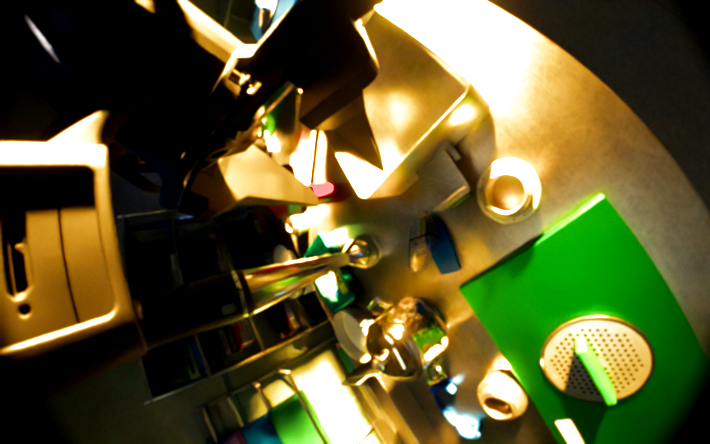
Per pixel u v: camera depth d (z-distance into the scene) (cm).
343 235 46.3
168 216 275.7
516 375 21.8
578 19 56.7
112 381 85.0
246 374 139.4
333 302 50.5
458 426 28.8
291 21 5.8
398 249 36.0
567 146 17.7
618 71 52.2
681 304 10.5
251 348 153.4
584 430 15.1
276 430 103.1
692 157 38.9
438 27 24.9
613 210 14.3
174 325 16.8
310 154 49.8
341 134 9.1
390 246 37.2
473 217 26.4
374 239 39.8
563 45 64.1
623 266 13.8
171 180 6.0
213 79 5.7
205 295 19.7
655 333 11.3
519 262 21.3
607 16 48.7
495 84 21.7
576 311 17.0
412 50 28.1
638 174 13.2
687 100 36.8
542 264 19.5
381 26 31.1
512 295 22.1
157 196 236.2
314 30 5.9
